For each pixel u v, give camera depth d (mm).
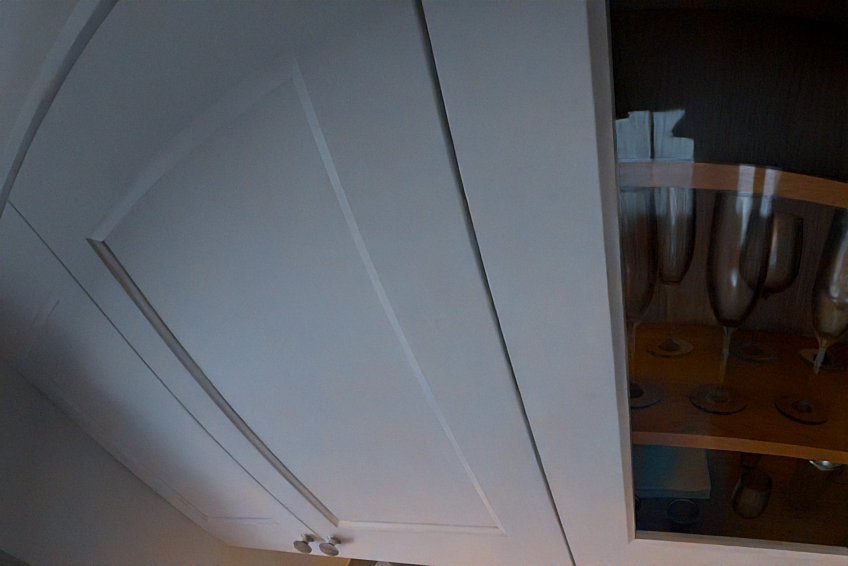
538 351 259
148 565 476
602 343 250
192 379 248
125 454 358
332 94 73
